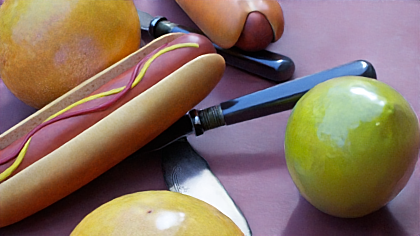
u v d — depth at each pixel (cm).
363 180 46.1
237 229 41.9
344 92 46.5
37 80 55.0
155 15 67.0
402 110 46.3
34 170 50.3
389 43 62.6
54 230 51.3
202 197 51.8
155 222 40.1
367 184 46.2
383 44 62.5
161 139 54.4
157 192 42.3
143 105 52.3
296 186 49.2
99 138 51.3
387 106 45.5
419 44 62.3
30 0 55.1
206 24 60.7
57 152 50.8
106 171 54.7
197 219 40.6
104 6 55.1
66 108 52.9
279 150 55.1
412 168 47.4
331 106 46.4
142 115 52.2
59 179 50.7
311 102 47.4
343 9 66.0
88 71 54.9
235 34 59.2
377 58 61.4
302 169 47.5
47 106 53.3
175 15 66.8
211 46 55.1
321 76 54.6
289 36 63.9
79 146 51.0
